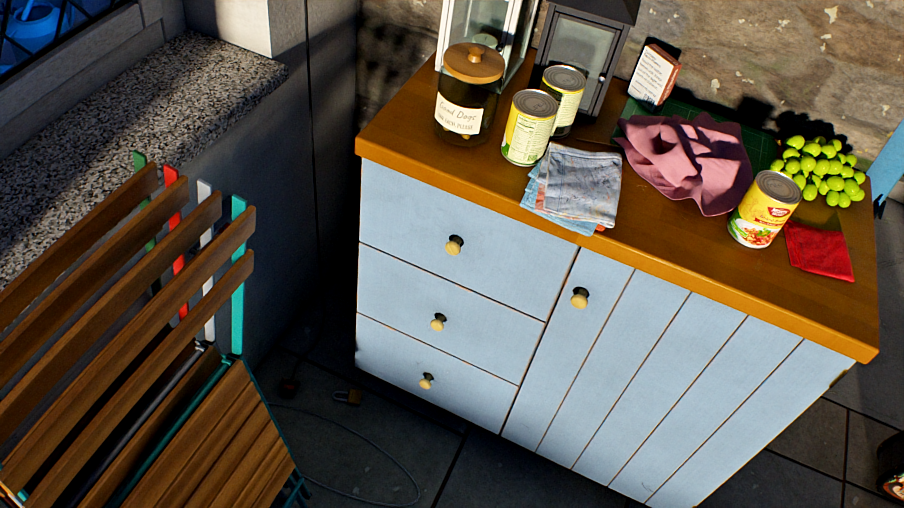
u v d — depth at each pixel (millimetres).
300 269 1763
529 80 1171
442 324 1336
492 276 1205
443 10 1145
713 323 1053
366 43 1519
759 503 1673
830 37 1084
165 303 717
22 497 635
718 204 1083
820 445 1813
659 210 1054
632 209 1047
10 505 847
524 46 1268
